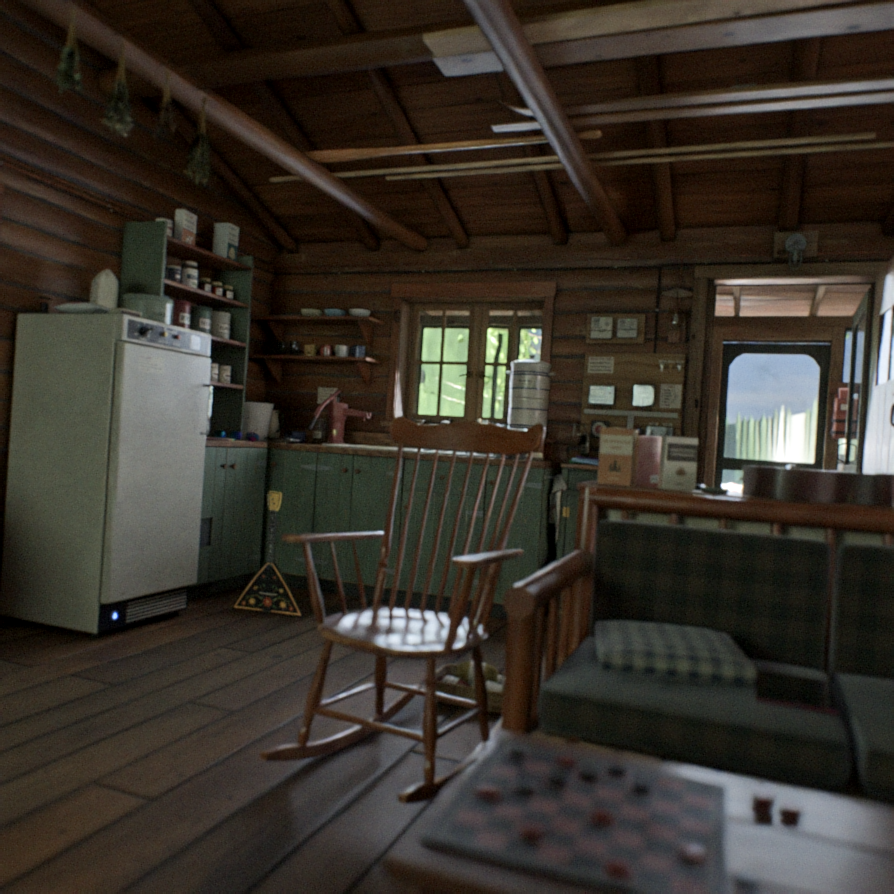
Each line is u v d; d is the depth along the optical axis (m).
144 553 3.490
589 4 3.022
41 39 3.606
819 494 2.316
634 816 1.055
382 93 3.789
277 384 5.399
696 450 2.531
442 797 1.085
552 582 1.927
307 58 3.482
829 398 6.321
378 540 4.438
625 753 1.703
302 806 1.976
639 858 0.947
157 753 2.239
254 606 4.047
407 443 2.644
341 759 2.277
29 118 3.559
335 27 3.558
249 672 3.035
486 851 0.940
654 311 4.499
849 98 2.790
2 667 2.910
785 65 3.319
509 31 2.321
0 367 3.506
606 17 2.369
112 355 3.323
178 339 3.614
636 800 1.104
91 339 3.366
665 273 4.470
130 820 1.855
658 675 1.795
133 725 2.433
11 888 1.560
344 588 4.591
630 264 4.548
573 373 4.650
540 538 4.123
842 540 2.287
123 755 2.211
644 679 1.857
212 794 2.012
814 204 4.127
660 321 4.473
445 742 2.456
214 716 2.552
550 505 4.284
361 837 1.846
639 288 4.531
